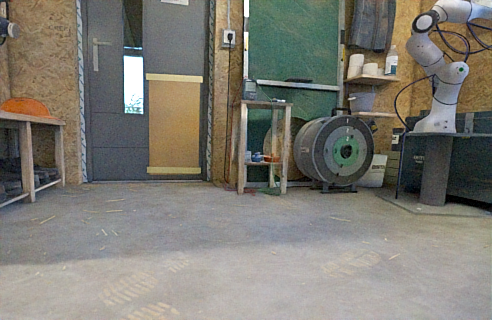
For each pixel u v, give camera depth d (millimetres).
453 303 597
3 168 1430
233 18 2007
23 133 1330
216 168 2132
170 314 543
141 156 2088
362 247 911
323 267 761
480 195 1475
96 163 2021
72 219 1132
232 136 1870
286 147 1750
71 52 1799
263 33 1995
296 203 1524
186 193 1720
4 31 1552
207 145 2191
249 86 1811
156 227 1063
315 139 1745
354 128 1777
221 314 547
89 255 798
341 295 624
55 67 1790
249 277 697
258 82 1968
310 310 566
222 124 2096
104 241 907
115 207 1340
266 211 1340
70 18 1771
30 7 1713
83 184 1933
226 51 2029
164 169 2136
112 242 901
